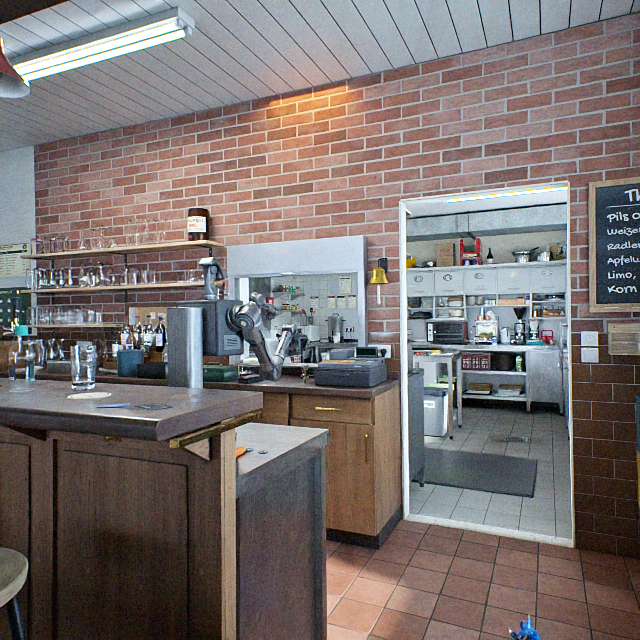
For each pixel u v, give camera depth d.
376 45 2.987
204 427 1.211
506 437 5.442
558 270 6.881
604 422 2.789
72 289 4.151
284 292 8.063
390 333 3.280
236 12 2.659
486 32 2.875
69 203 4.474
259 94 3.611
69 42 2.916
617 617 2.217
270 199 3.643
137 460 1.340
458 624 2.162
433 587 2.449
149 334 3.981
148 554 1.324
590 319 2.817
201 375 2.574
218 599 1.227
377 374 2.997
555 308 7.162
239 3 2.584
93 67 3.226
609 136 2.776
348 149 3.397
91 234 4.367
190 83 3.440
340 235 3.422
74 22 2.748
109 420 1.078
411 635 2.089
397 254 3.260
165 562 1.301
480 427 5.895
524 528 3.114
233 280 3.701
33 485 1.513
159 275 4.068
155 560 1.315
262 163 3.671
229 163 3.787
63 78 3.373
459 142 3.100
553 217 5.759
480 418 6.408
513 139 2.976
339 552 2.816
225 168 3.802
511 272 7.122
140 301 4.148
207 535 1.241
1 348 4.302
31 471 1.517
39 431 1.454
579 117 2.836
